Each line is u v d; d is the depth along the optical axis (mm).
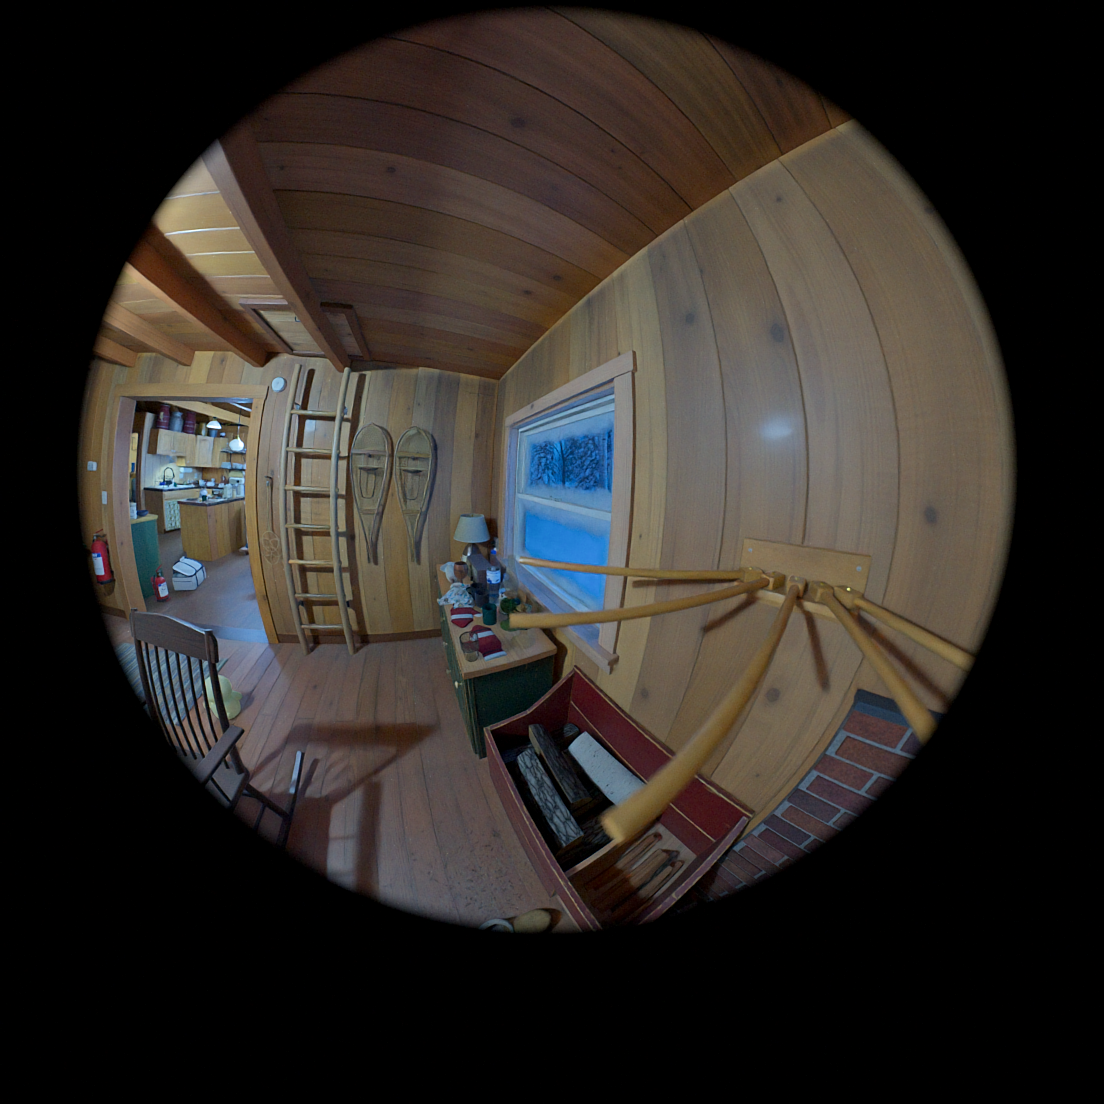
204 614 866
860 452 236
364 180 341
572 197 500
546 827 303
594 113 232
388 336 1307
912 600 121
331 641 1361
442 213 538
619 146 314
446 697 1183
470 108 213
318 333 936
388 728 823
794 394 344
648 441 699
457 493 2002
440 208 515
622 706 641
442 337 1396
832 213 168
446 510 1951
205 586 1167
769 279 344
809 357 306
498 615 1181
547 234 660
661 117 211
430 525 1880
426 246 674
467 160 361
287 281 527
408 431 1737
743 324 424
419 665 1438
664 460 646
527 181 447
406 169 349
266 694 645
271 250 367
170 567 1014
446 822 390
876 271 145
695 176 349
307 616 1286
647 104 187
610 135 287
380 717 880
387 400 1699
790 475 355
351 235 529
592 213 556
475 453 2083
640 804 56
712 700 395
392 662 1392
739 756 272
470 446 2060
